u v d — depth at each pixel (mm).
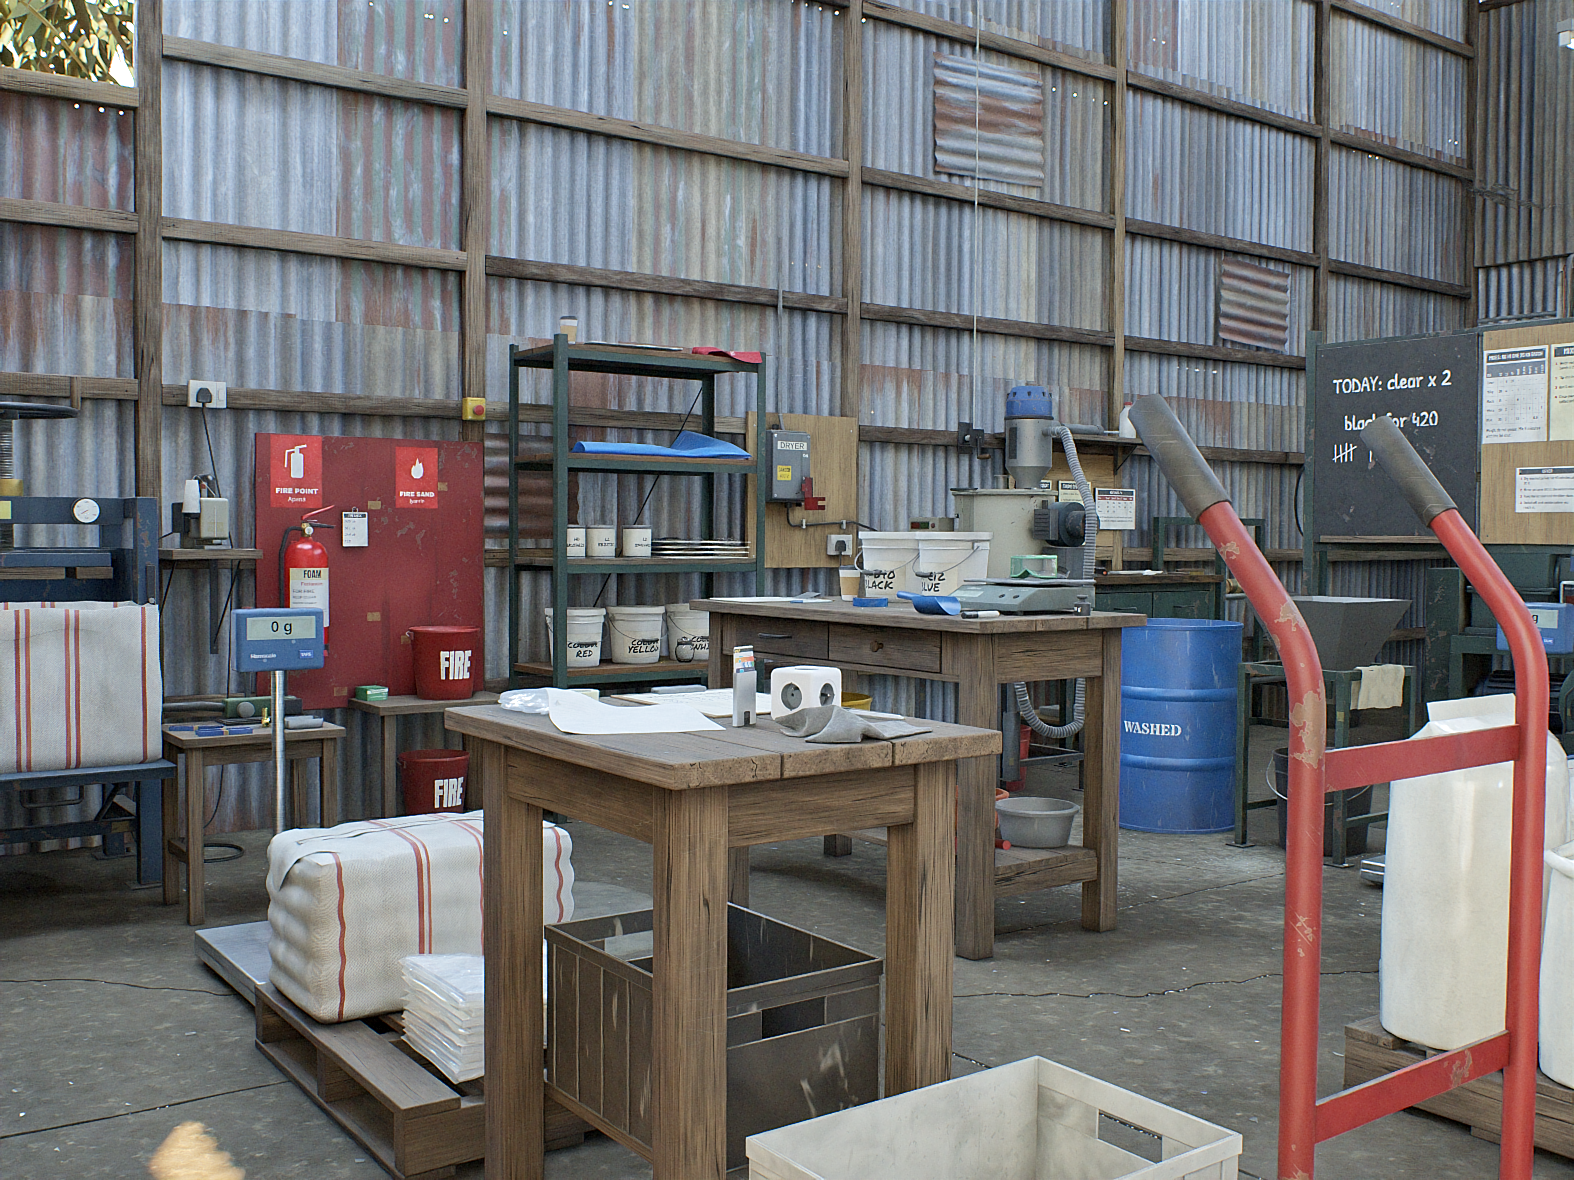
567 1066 2169
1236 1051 3012
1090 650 3874
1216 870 4663
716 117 6240
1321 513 5253
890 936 2041
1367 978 3514
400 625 5404
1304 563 5323
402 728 5503
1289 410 8575
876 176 6662
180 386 4948
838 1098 2015
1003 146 7175
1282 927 3979
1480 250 9584
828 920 4038
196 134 5015
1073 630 3834
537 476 5782
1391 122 9125
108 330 4859
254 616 3656
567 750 1916
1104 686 3899
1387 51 9065
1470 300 9602
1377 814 4840
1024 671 3735
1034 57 7216
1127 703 5325
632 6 5971
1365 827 4899
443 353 5559
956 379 7048
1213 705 5232
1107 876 3930
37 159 4713
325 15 5260
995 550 5962
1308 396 5298
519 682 5714
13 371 4696
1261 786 6246
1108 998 3362
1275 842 5095
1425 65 9334
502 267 5616
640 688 6105
